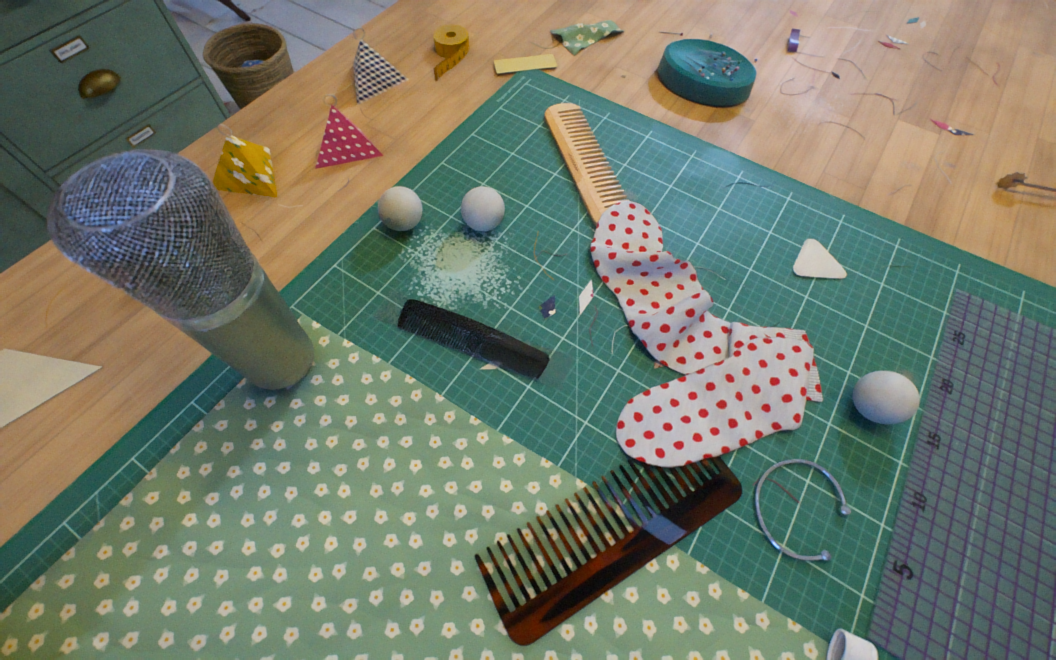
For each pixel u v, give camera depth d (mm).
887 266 433
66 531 322
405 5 622
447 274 421
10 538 321
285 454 347
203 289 240
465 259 429
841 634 293
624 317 404
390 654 292
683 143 503
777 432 360
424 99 536
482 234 443
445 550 319
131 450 348
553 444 354
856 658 283
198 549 318
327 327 396
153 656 291
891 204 472
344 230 448
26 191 1203
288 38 2115
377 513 329
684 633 299
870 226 454
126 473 340
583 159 485
